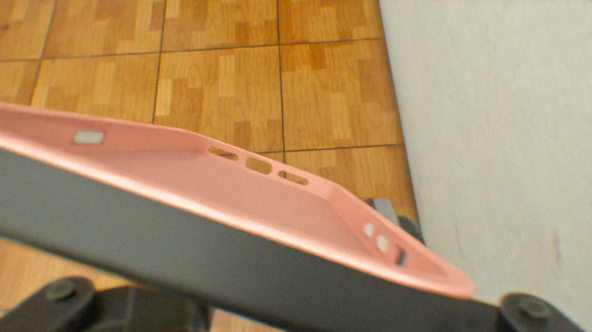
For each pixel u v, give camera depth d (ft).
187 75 4.900
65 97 4.826
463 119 2.841
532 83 2.004
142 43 5.132
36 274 3.965
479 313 0.288
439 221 3.457
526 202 2.119
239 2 5.366
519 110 2.132
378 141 4.435
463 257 2.990
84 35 5.219
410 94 4.087
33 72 4.997
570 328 0.256
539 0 1.914
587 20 1.617
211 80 4.856
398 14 4.363
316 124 4.552
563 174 1.813
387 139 4.441
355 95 4.695
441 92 3.231
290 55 4.971
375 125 4.520
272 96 4.730
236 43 5.079
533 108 2.008
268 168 4.347
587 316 1.721
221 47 5.061
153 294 0.275
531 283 2.121
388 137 4.451
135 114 4.694
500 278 2.450
